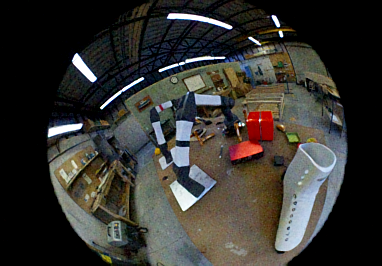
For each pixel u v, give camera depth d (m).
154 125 0.697
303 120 1.056
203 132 0.901
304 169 0.077
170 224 0.957
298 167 0.101
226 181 0.397
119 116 3.938
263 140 0.465
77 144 0.913
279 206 0.183
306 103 1.243
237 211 0.262
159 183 1.831
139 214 1.258
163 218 1.075
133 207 1.469
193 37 2.400
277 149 0.364
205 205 0.344
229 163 0.474
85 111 1.613
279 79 3.659
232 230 0.209
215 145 0.662
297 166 0.105
